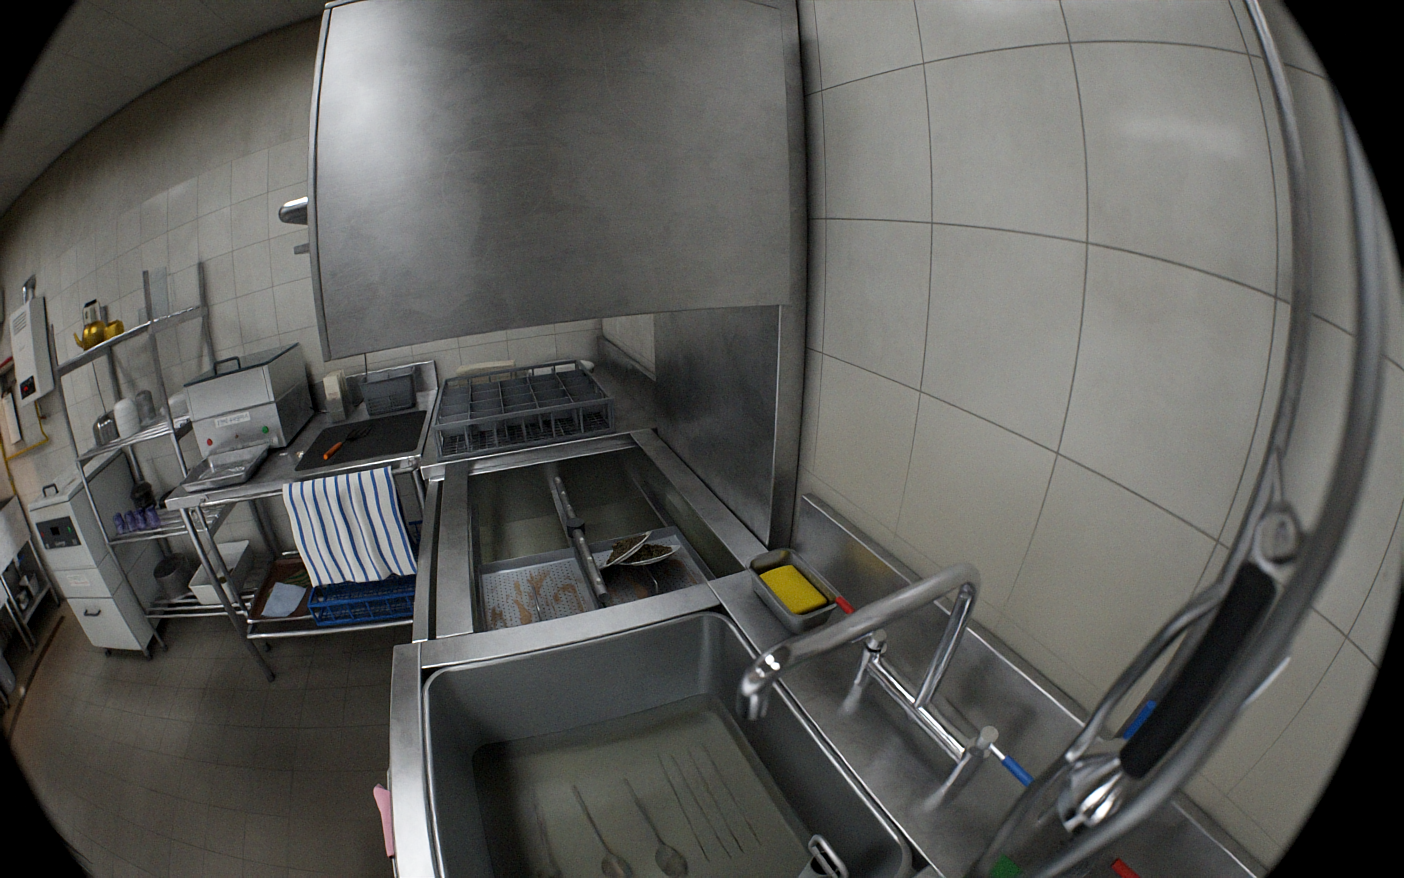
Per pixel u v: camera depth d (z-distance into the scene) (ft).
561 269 1.793
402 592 4.730
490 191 1.584
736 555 2.775
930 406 1.753
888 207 1.733
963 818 1.106
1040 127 0.989
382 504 3.906
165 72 2.256
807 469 2.649
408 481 6.353
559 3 1.365
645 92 1.642
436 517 3.401
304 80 3.800
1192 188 0.581
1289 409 0.365
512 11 1.316
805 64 1.906
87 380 3.258
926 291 1.661
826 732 1.613
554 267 1.780
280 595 4.689
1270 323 0.449
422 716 1.645
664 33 1.559
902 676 1.637
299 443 4.420
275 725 3.560
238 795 2.438
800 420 2.613
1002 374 1.402
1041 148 1.018
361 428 4.756
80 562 2.531
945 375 1.654
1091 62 0.707
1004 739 1.320
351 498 3.780
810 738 1.614
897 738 1.525
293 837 2.326
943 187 1.446
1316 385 0.317
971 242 1.404
